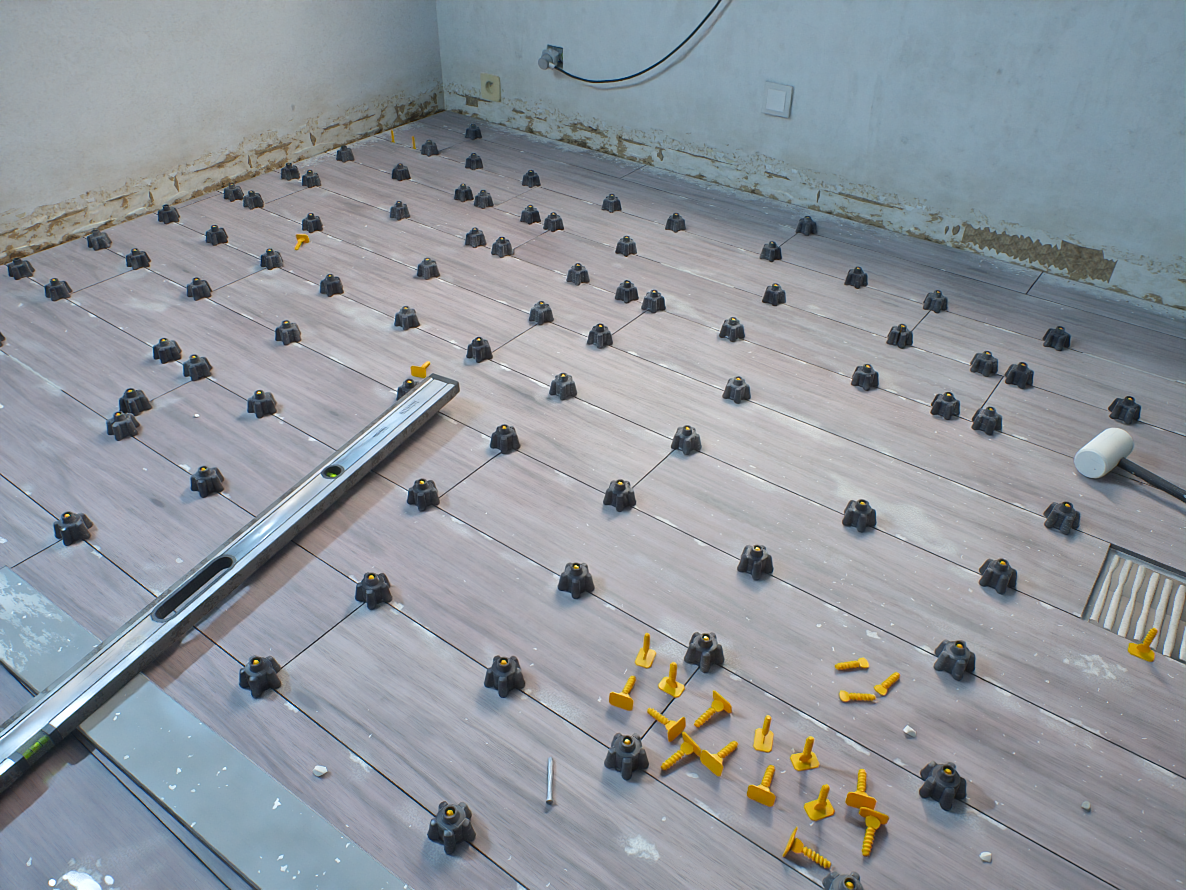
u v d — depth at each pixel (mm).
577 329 1989
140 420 1700
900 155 2315
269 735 1159
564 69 2815
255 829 1038
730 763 1134
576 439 1668
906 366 1883
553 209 2515
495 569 1400
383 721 1177
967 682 1238
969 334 1992
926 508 1526
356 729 1167
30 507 1501
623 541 1453
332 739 1155
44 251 2267
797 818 1076
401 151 2868
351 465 1518
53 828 1055
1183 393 1814
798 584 1381
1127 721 1191
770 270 2230
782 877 1019
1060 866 1033
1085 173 2078
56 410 1723
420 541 1447
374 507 1511
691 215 2493
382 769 1122
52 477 1564
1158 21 1859
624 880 1014
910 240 2379
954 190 2276
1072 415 1748
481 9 2895
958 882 1017
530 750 1145
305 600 1344
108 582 1368
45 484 1549
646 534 1467
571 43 2752
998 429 1704
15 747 1095
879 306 2089
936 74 2167
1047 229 2188
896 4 2144
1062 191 2127
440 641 1285
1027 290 2161
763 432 1693
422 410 1639
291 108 2704
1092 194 2091
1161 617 1346
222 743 1128
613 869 1024
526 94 2955
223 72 2488
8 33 2040
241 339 1939
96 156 2298
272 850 1019
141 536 1449
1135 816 1083
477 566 1404
